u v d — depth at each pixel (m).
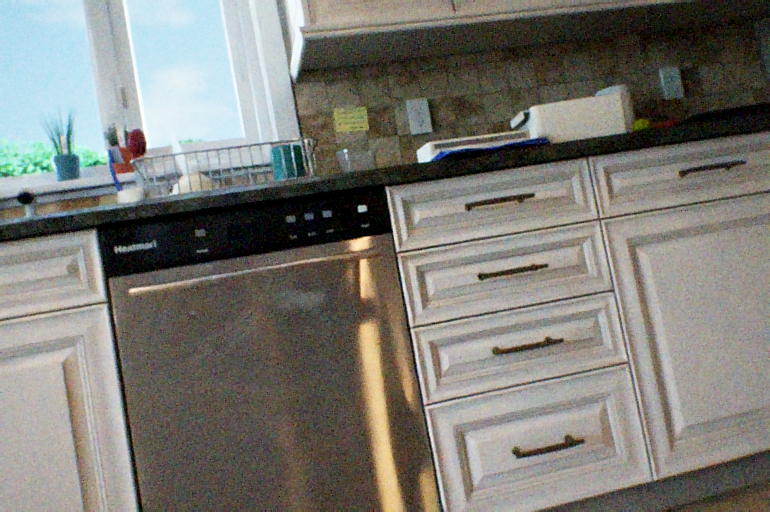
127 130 2.097
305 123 2.118
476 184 1.556
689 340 1.623
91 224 1.354
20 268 1.356
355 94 2.160
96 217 1.357
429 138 2.195
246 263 1.435
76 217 1.350
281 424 1.418
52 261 1.370
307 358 1.441
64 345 1.355
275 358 1.428
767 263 1.686
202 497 1.374
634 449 1.572
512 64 2.278
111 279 1.380
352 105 2.153
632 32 2.348
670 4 2.029
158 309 1.392
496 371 1.523
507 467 1.506
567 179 1.614
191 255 1.413
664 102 2.377
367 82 2.172
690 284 1.638
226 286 1.422
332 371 1.449
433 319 1.503
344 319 1.465
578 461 1.549
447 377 1.503
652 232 1.631
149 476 1.358
